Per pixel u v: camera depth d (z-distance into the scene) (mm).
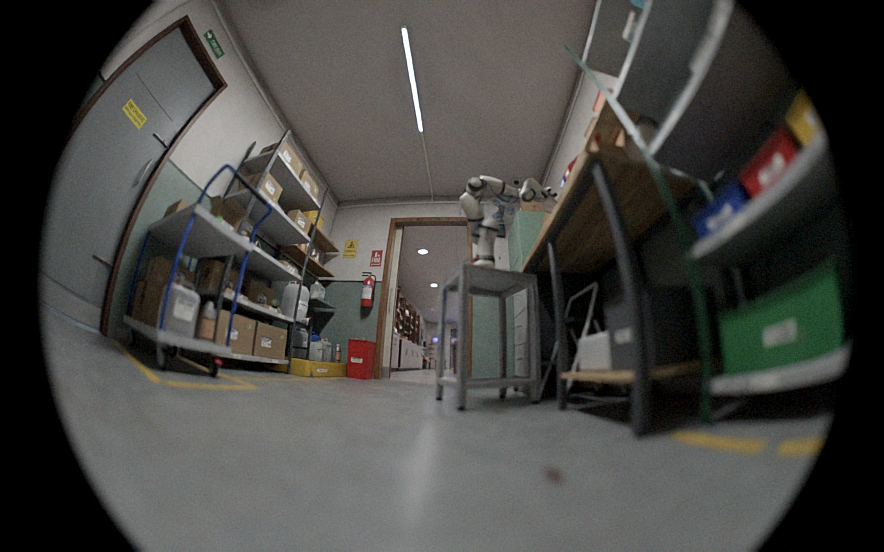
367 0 942
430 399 1411
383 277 3137
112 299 478
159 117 582
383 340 2969
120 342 495
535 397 1191
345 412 825
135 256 666
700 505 100
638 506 169
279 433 444
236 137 1399
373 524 199
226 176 1414
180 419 271
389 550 153
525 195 1644
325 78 1626
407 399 1351
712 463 168
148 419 182
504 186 1648
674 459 251
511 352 2769
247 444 323
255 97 1440
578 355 1105
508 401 1348
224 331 1187
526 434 637
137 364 403
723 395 477
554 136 2292
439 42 1392
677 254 863
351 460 395
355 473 340
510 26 1190
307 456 364
